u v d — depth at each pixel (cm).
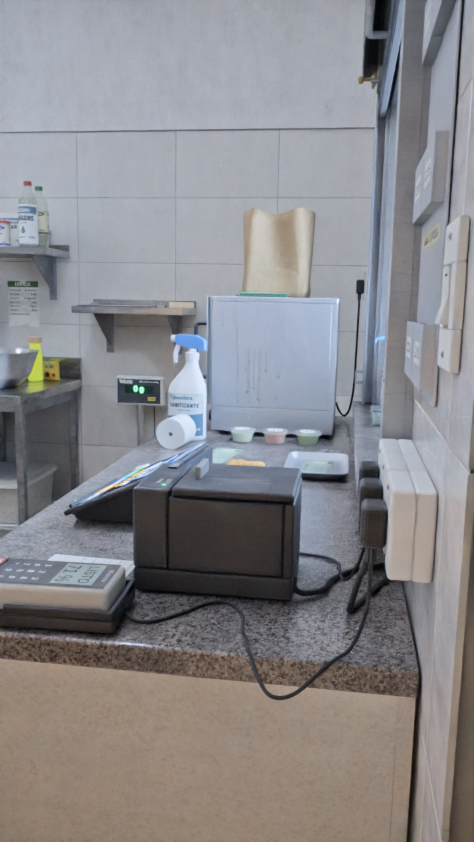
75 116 314.4
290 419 185.0
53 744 75.6
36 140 319.6
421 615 71.0
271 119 302.9
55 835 77.4
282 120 302.3
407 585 86.1
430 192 64.5
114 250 322.5
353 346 314.1
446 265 58.5
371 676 68.8
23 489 281.2
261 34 298.1
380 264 187.7
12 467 320.9
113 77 309.4
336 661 69.4
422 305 78.8
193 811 74.5
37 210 301.5
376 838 72.0
